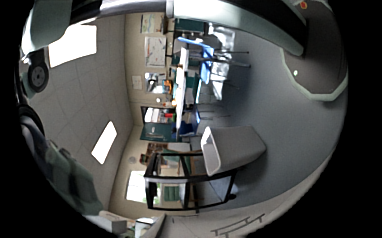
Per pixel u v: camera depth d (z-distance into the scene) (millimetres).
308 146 184
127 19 2716
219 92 1740
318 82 153
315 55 160
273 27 198
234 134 749
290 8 152
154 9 206
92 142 1476
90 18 185
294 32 194
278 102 575
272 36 219
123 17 2566
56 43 609
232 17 198
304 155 181
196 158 2579
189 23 2594
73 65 1108
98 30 1620
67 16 111
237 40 1208
